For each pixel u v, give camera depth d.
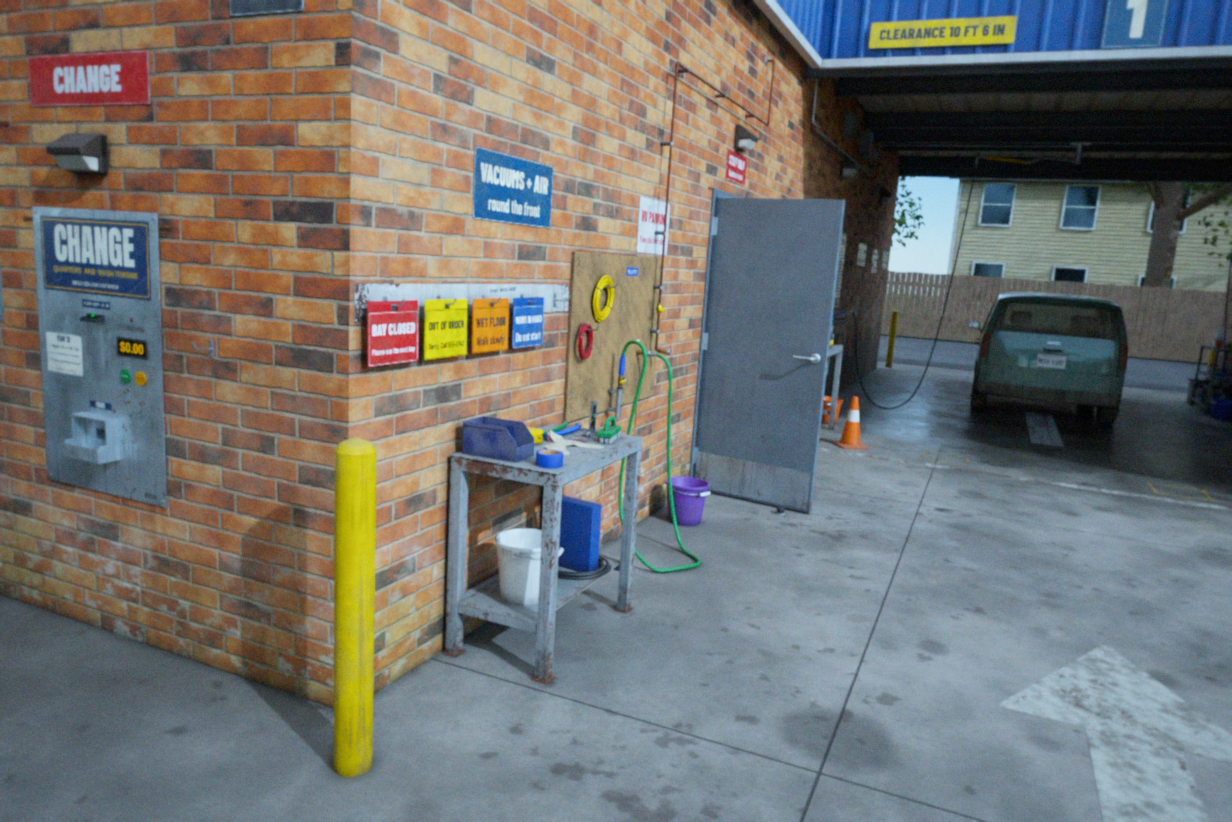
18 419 3.368
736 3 5.535
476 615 3.241
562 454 3.095
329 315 2.647
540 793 2.497
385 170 2.677
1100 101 9.063
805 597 4.140
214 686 2.972
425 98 2.808
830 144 8.835
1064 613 4.151
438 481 3.167
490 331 3.275
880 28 6.993
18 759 2.497
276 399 2.787
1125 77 7.797
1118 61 6.502
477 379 3.317
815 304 5.369
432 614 3.247
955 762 2.800
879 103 9.914
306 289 2.671
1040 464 7.632
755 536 5.038
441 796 2.454
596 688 3.130
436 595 3.255
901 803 2.562
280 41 2.578
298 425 2.764
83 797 2.350
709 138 5.403
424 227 2.893
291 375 2.746
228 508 2.950
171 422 3.008
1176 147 10.920
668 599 4.005
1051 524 5.708
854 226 10.865
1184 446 9.038
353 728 2.488
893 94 8.557
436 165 2.908
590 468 3.261
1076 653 3.702
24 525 3.449
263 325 2.766
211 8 2.671
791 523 5.346
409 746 2.690
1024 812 2.557
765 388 5.616
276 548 2.882
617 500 4.795
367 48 2.535
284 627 2.919
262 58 2.615
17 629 3.294
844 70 7.315
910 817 2.498
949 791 2.638
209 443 2.944
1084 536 5.478
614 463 4.685
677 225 5.088
